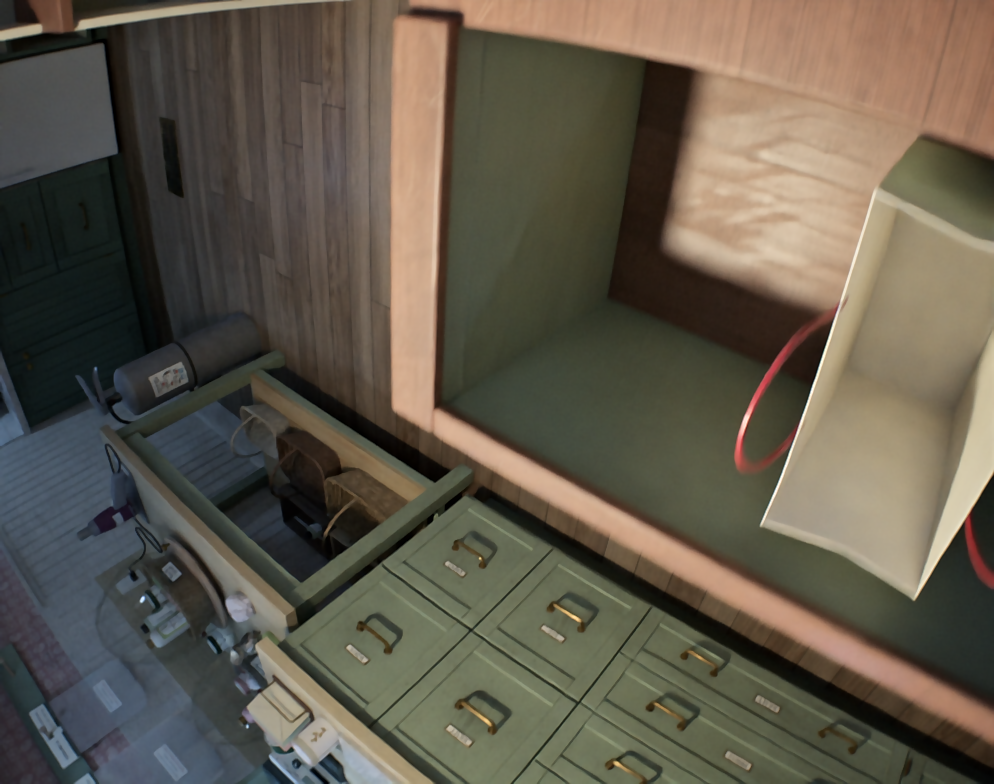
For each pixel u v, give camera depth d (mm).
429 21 432
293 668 1495
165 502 1901
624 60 641
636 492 560
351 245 2086
